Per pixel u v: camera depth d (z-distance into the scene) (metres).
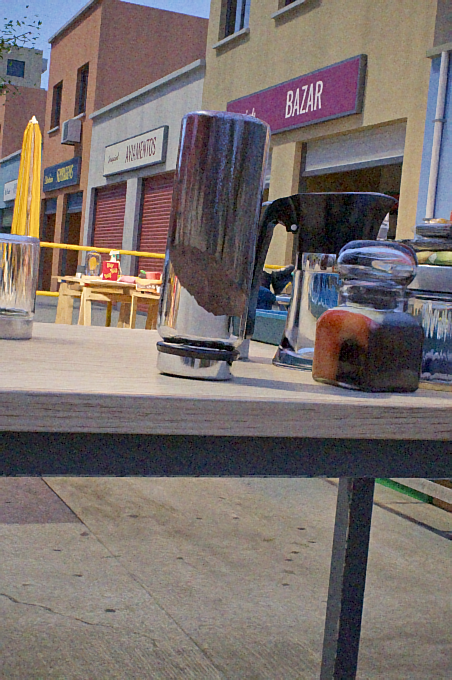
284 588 2.503
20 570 2.458
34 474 0.523
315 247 0.752
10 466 0.518
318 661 2.028
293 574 2.633
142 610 2.244
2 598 2.241
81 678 1.840
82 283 6.770
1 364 0.603
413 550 2.998
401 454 0.615
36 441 0.522
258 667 1.968
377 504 3.615
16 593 2.283
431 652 2.140
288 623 2.244
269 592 2.460
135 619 2.181
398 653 2.117
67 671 1.867
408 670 2.025
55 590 2.329
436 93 9.833
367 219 0.749
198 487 3.633
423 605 2.465
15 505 3.116
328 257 0.748
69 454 0.530
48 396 0.495
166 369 0.619
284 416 0.549
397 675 1.993
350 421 0.566
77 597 2.293
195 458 0.560
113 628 2.114
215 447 0.564
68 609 2.207
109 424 0.509
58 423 0.498
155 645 2.038
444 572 2.784
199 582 2.490
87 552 2.667
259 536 3.001
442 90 9.622
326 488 3.826
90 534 2.852
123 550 2.717
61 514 3.054
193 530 3.002
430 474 0.625
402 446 0.615
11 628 2.061
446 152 9.612
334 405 0.561
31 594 2.286
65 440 0.528
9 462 0.518
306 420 0.555
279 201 0.777
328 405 0.560
